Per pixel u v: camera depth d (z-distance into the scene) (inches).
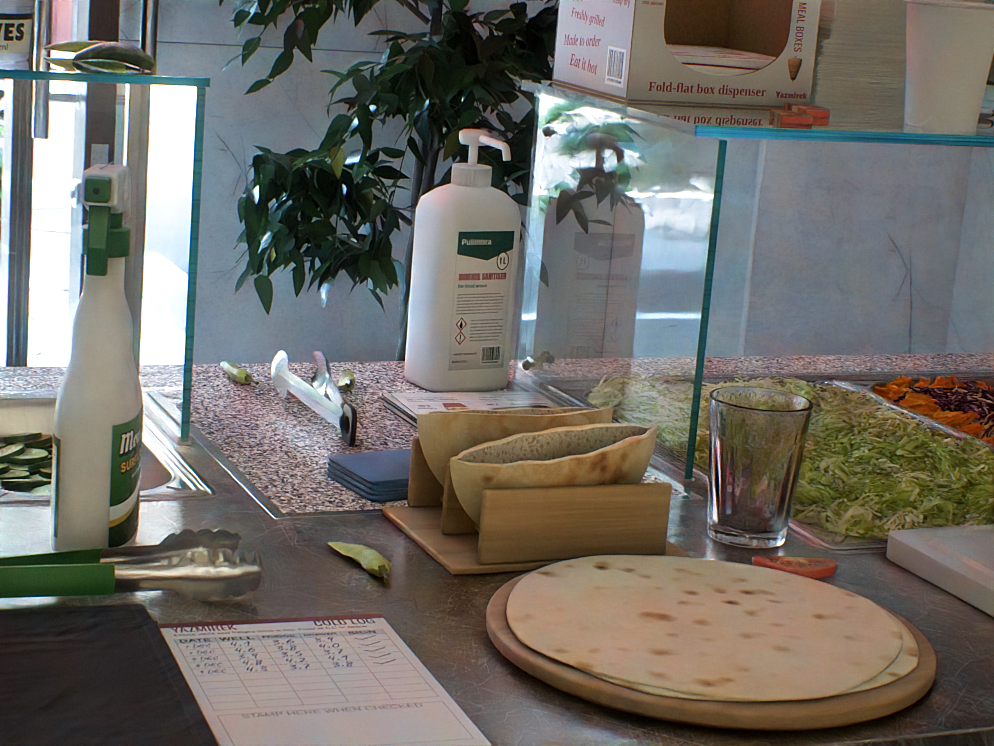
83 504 54.34
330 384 74.39
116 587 51.86
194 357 146.12
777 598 54.52
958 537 61.26
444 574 56.53
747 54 76.26
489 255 76.81
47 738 43.58
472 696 47.93
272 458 66.75
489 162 124.66
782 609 53.66
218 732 43.94
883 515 64.72
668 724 47.20
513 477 56.85
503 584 56.09
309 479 64.69
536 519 57.13
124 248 54.58
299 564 56.39
